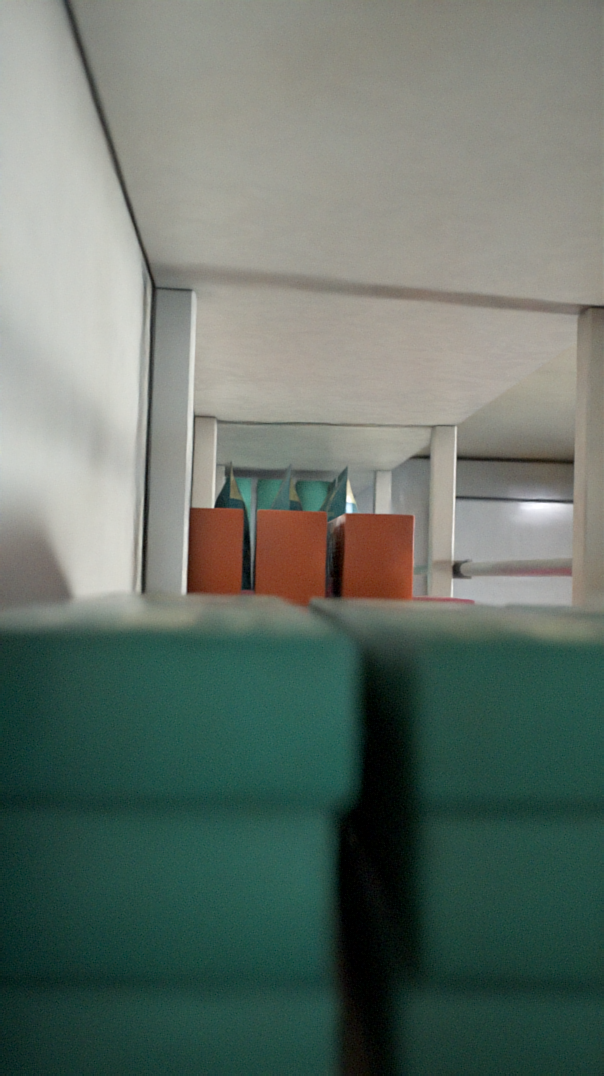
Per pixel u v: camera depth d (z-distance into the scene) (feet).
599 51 1.381
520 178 1.821
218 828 0.592
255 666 0.602
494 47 1.378
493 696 0.608
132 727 0.596
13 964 0.585
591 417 2.633
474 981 0.597
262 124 1.633
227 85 1.507
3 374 1.056
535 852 0.602
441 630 0.672
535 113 1.568
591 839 0.604
